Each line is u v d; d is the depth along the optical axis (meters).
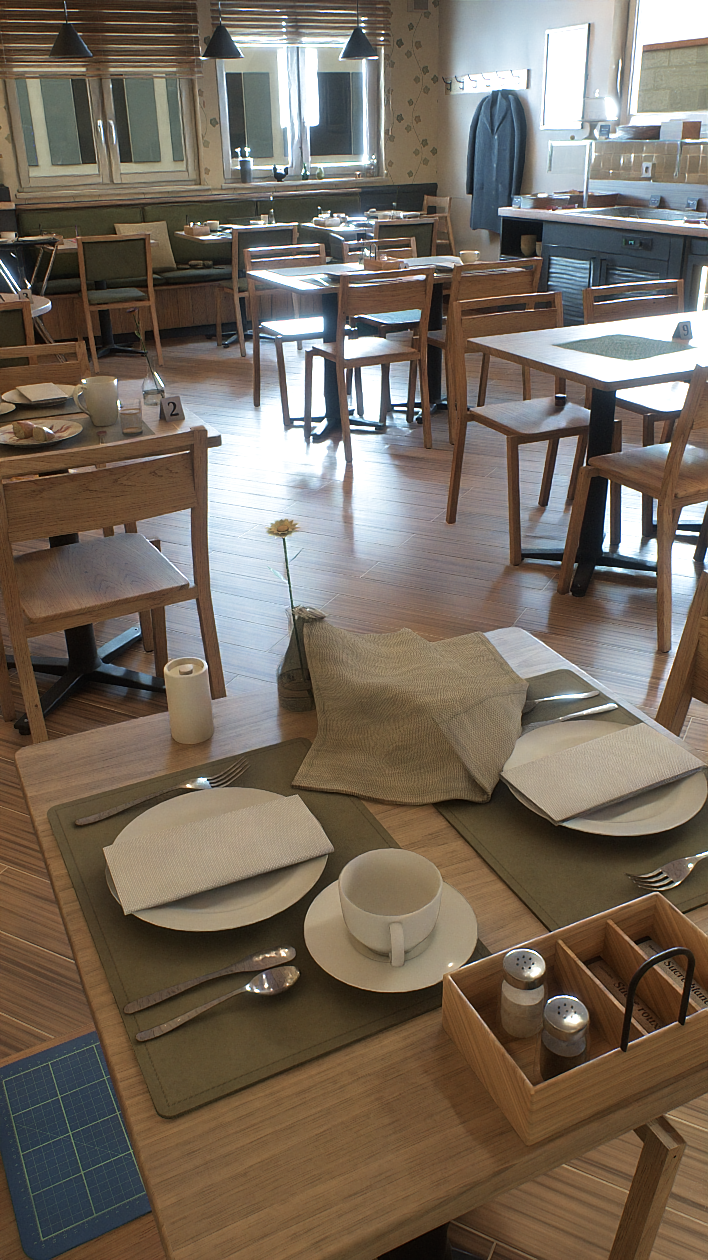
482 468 4.546
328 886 0.908
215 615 3.224
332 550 3.700
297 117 7.928
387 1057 0.768
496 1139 0.704
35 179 7.311
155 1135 0.712
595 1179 1.473
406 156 8.337
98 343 7.408
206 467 2.164
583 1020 0.704
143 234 6.324
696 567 3.483
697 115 5.983
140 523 4.004
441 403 5.418
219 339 7.272
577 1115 0.709
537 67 7.055
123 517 2.109
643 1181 1.063
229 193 7.846
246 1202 0.666
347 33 7.691
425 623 3.138
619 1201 1.442
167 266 7.545
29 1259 0.926
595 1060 0.695
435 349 5.291
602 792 1.014
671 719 1.434
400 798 1.056
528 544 3.710
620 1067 0.708
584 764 1.060
